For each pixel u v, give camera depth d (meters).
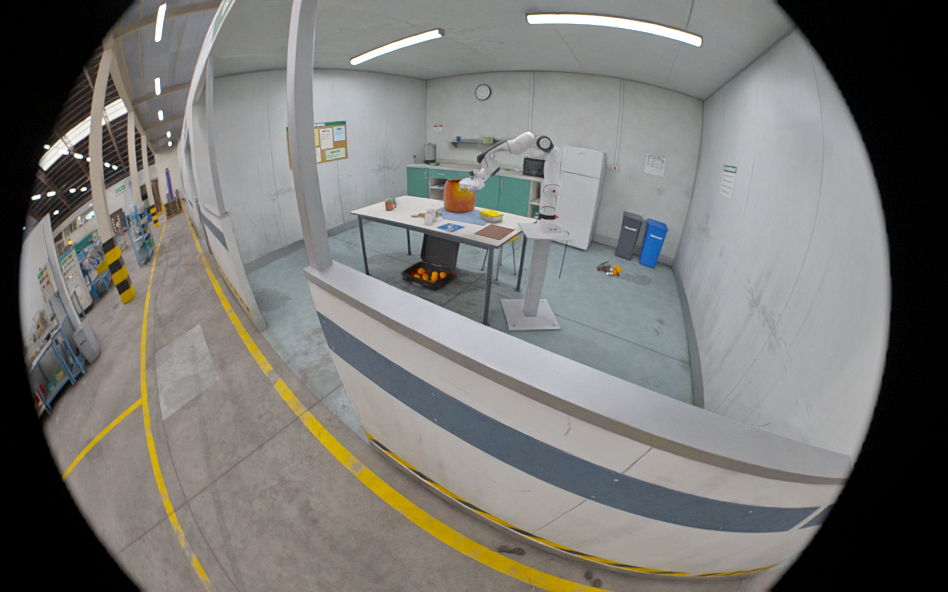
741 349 0.988
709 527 0.249
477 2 1.272
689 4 0.424
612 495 0.389
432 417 0.626
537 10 1.291
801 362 0.401
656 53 1.383
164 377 1.368
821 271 0.334
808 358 0.358
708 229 2.022
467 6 1.353
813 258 0.396
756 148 0.887
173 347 1.690
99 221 1.373
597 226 3.903
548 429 0.412
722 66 0.894
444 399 0.548
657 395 0.343
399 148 4.507
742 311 1.089
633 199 3.364
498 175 3.906
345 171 3.795
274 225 3.137
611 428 0.328
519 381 0.395
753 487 0.172
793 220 0.560
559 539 0.650
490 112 3.979
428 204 2.688
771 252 0.806
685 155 2.559
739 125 1.096
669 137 2.589
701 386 1.371
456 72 3.726
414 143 4.752
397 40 2.086
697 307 1.973
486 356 0.437
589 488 0.418
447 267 2.873
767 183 0.813
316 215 0.617
